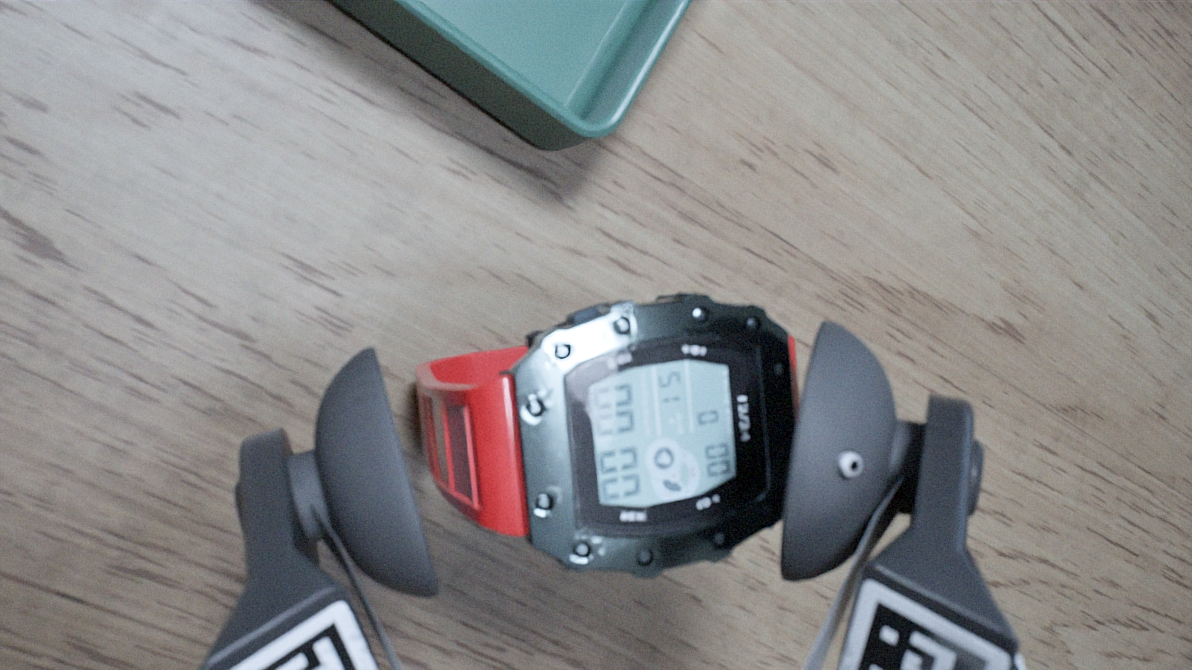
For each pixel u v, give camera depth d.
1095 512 0.300
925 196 0.271
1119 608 0.305
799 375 0.258
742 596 0.254
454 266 0.222
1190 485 0.315
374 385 0.143
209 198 0.202
